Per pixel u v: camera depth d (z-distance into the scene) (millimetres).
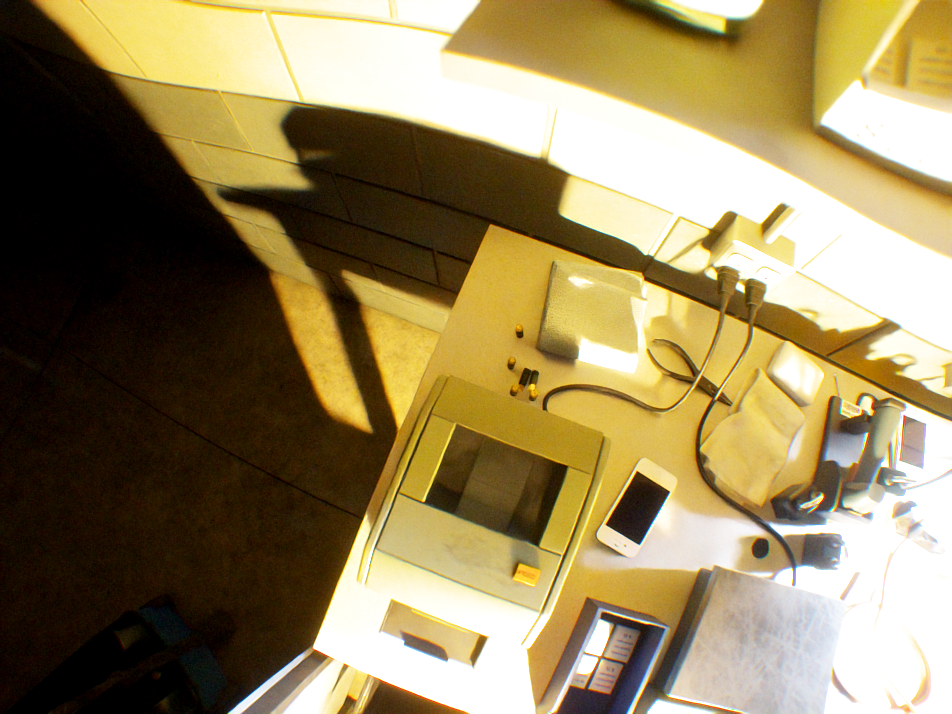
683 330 736
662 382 714
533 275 758
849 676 582
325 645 609
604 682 588
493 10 239
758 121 219
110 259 1777
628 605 627
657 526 657
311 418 1600
